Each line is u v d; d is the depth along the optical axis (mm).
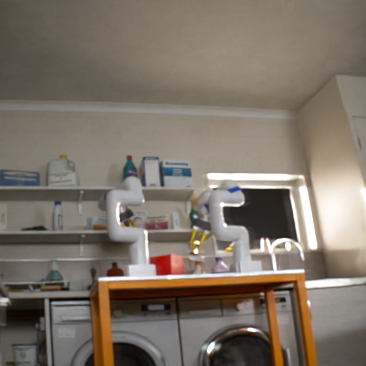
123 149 3533
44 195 3158
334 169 3436
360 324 2743
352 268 3207
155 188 3205
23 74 3120
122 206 2671
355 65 3306
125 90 3439
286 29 2873
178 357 2493
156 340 2502
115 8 2583
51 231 2954
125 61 3091
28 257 3110
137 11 2624
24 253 3113
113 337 2416
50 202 3275
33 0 2448
